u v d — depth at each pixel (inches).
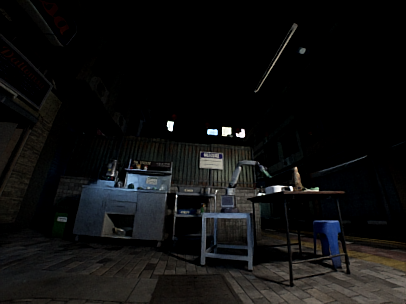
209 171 136.99
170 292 38.33
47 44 100.83
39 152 108.39
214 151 144.99
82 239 88.41
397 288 33.88
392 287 34.48
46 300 28.11
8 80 76.57
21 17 81.48
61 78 122.84
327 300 31.70
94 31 156.66
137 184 116.08
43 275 37.67
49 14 91.30
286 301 33.42
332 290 35.76
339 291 34.89
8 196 85.06
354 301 30.04
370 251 65.02
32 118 98.27
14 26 79.46
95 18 161.17
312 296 34.38
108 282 39.94
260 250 86.28
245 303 33.58
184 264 61.88
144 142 137.56
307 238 116.27
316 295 34.46
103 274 44.89
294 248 87.09
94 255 62.15
